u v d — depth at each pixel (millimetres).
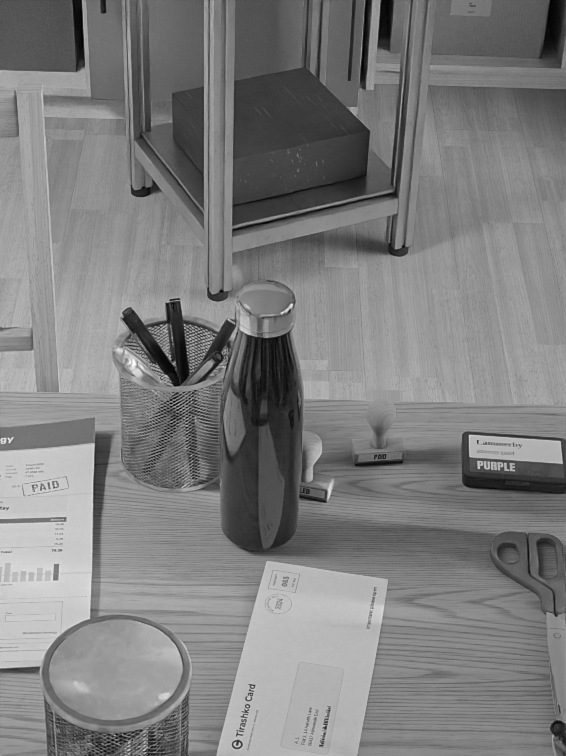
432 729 1262
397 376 2815
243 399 1302
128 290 2994
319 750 1241
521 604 1372
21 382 2767
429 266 3090
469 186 3328
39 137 1834
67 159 3360
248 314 1258
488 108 3596
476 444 1512
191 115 3018
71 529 1415
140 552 1407
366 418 1563
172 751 1114
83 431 1508
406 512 1459
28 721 1255
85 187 3275
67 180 3294
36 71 3478
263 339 1274
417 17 2788
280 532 1395
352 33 2708
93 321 2913
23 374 2784
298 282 3033
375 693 1289
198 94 3083
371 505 1465
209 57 2676
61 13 3396
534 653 1329
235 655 1316
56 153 3378
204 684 1291
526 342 2906
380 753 1242
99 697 1084
